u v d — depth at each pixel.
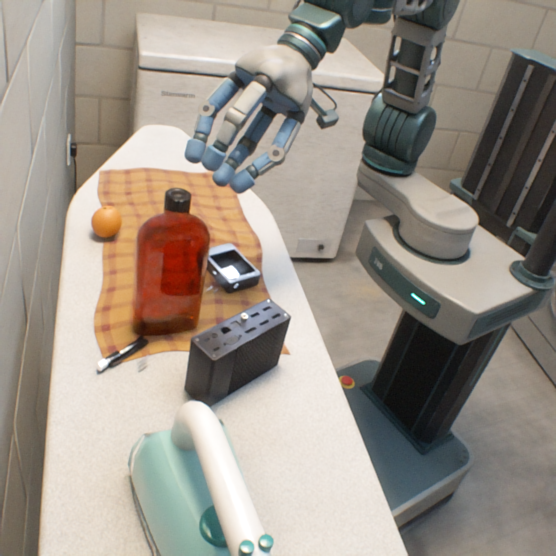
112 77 2.441
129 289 0.863
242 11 2.385
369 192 1.171
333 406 0.756
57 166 1.664
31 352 1.101
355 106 2.125
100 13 2.267
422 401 1.488
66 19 1.772
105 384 0.715
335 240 2.504
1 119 0.737
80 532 0.560
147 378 0.736
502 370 2.239
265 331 0.710
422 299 1.028
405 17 0.956
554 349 2.216
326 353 0.837
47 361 1.428
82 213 0.999
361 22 0.733
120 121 2.572
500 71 2.814
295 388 0.770
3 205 0.772
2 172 0.758
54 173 1.560
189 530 0.511
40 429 1.250
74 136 2.509
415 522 1.520
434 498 1.480
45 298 1.372
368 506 0.646
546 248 1.032
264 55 0.688
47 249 1.408
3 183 0.768
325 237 2.482
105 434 0.657
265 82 0.667
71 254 0.904
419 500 1.405
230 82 0.716
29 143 1.030
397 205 1.116
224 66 1.925
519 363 2.292
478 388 2.133
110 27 2.311
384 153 1.146
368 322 2.323
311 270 2.534
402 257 1.063
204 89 1.965
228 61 1.921
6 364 0.814
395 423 1.579
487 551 1.598
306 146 2.188
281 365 0.799
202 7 2.341
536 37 2.736
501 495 1.763
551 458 1.919
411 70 1.005
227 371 0.696
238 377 0.728
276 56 0.689
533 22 2.682
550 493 1.800
